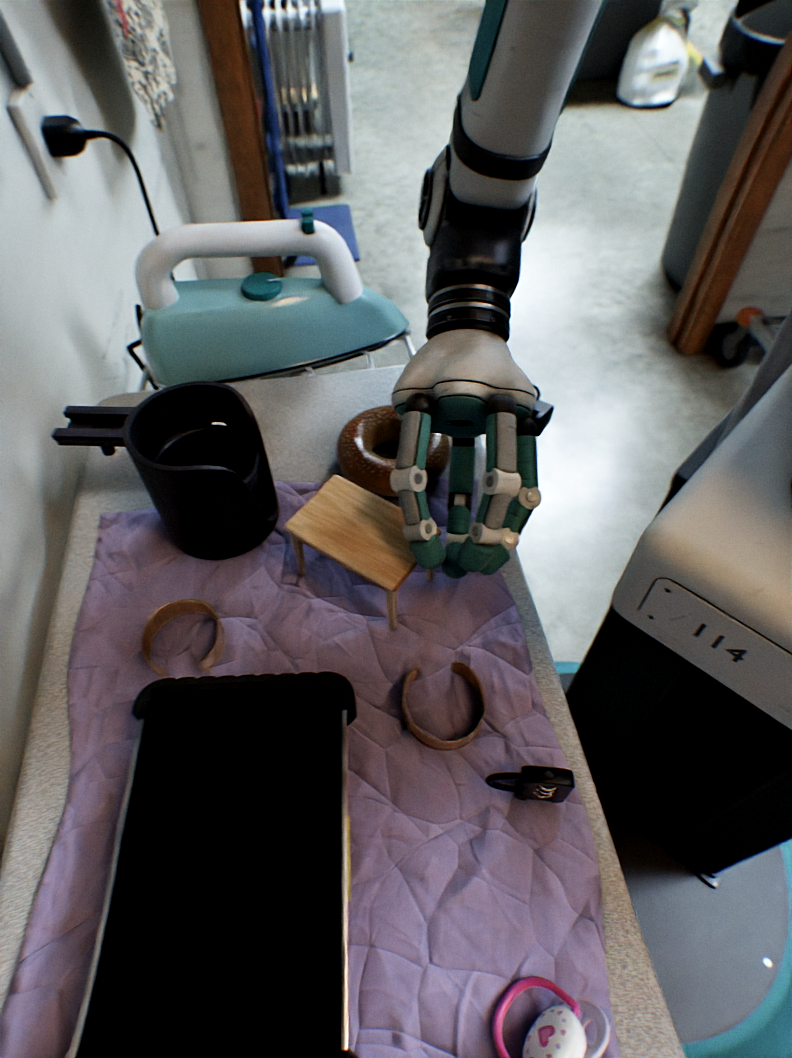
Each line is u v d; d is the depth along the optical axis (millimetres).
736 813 800
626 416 1896
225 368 678
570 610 1516
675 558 324
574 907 379
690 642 349
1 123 604
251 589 517
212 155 1430
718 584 314
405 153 2944
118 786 428
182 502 475
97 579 527
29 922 383
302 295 664
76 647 490
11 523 524
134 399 659
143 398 659
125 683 472
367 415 587
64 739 450
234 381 690
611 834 989
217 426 533
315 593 512
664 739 812
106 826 414
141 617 505
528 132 392
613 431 1862
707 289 1877
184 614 505
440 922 377
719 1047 848
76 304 726
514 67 361
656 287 2271
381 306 695
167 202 1285
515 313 2211
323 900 357
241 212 1520
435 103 3261
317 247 625
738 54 1776
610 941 370
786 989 882
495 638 483
